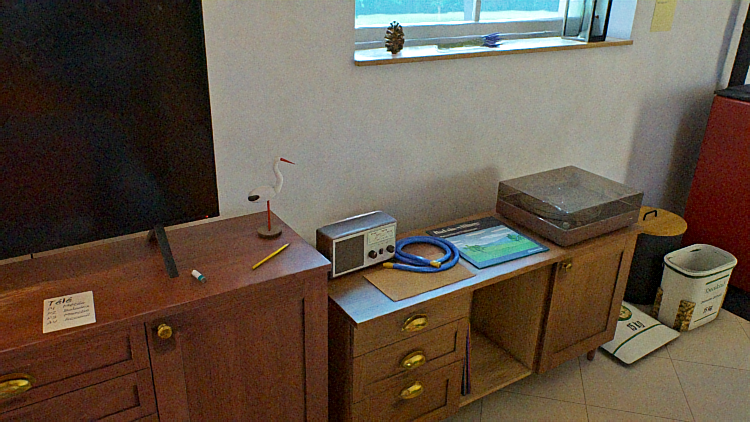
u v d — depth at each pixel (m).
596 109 2.818
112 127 1.357
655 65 2.948
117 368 1.337
